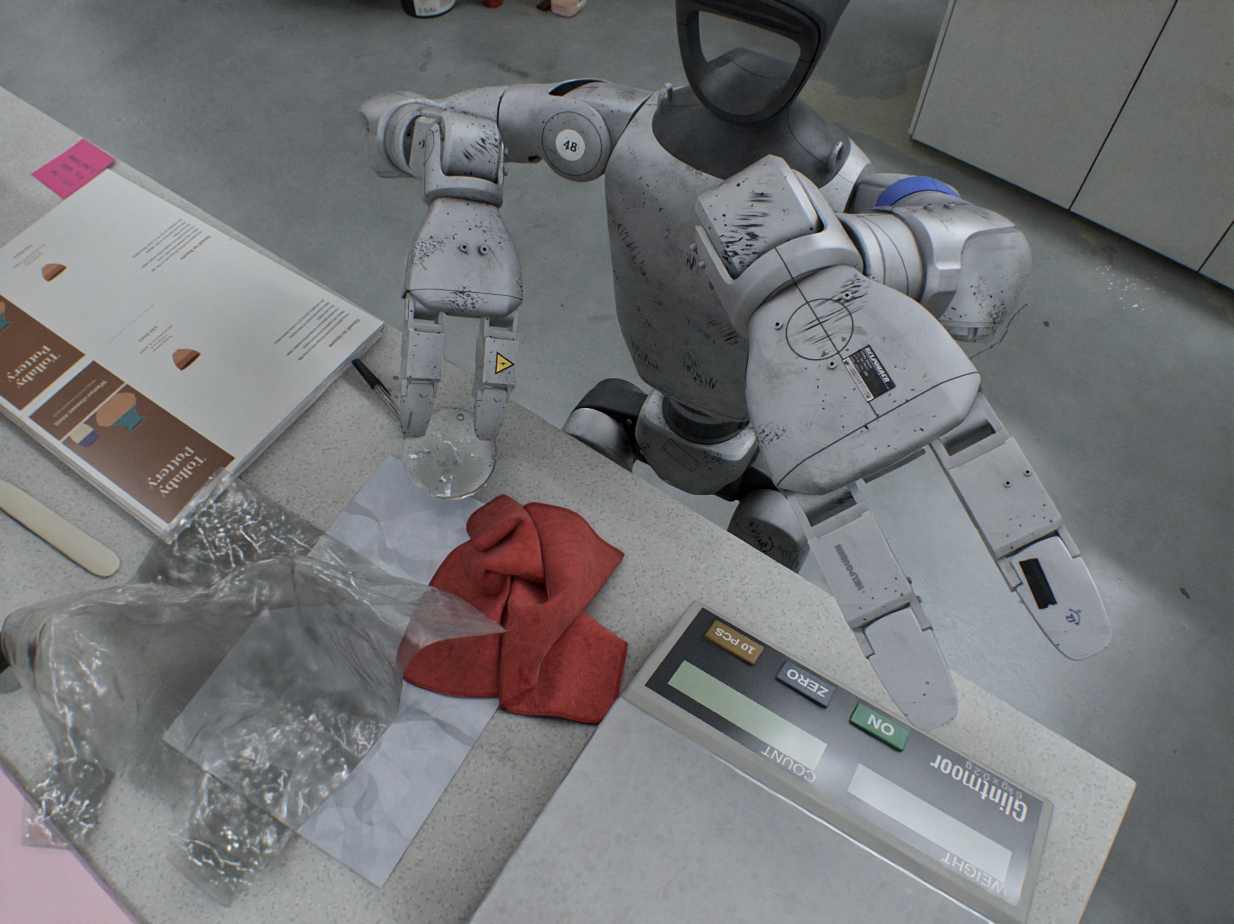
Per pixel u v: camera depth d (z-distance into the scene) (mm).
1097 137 2094
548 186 2323
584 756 585
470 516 777
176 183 2317
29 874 608
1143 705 1625
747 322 384
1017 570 314
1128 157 2081
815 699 651
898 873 549
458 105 780
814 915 536
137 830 636
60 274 908
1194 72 1854
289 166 2354
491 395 682
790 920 534
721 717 626
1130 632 1702
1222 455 1927
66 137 1046
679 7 596
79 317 877
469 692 694
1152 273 2217
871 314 347
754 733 621
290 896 617
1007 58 2091
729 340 794
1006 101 2170
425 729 682
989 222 479
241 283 903
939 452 335
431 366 651
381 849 635
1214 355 2079
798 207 371
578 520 754
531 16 2742
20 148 1036
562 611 692
